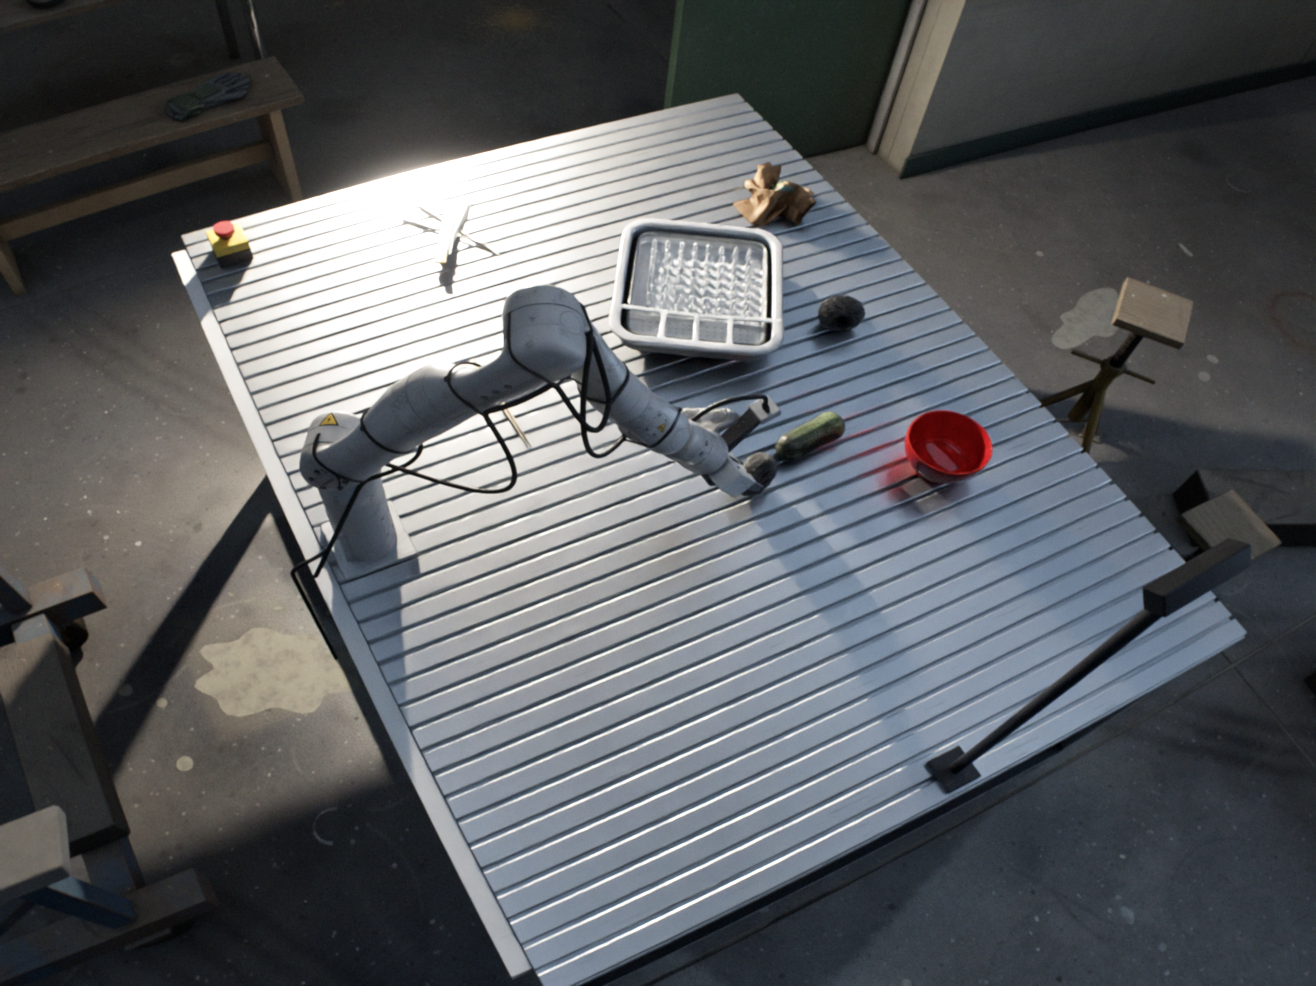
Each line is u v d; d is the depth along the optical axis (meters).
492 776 1.520
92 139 2.874
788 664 1.644
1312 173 3.946
